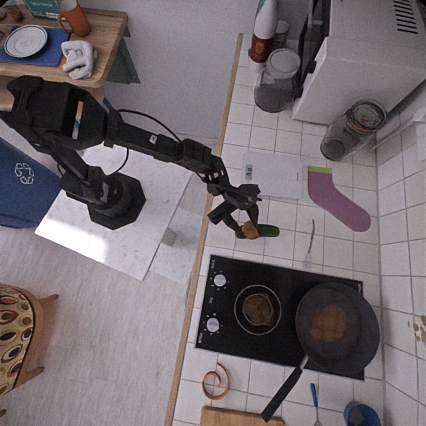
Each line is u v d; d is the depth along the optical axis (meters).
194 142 0.410
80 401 1.321
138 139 0.378
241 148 0.766
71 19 0.822
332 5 0.597
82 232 0.693
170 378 1.352
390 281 0.609
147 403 1.317
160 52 1.077
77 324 1.436
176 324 1.435
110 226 0.688
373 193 0.720
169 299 1.477
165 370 1.364
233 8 0.846
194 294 0.637
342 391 0.571
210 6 0.853
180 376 0.582
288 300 0.626
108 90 1.394
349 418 0.549
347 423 0.515
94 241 0.685
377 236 0.681
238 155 0.759
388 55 0.548
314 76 0.605
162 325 1.434
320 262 0.660
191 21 0.916
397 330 0.562
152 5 0.884
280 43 0.804
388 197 0.669
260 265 0.653
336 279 0.641
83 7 0.933
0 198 1.201
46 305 1.468
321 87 0.632
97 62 0.853
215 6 0.850
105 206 0.630
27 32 0.875
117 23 0.907
